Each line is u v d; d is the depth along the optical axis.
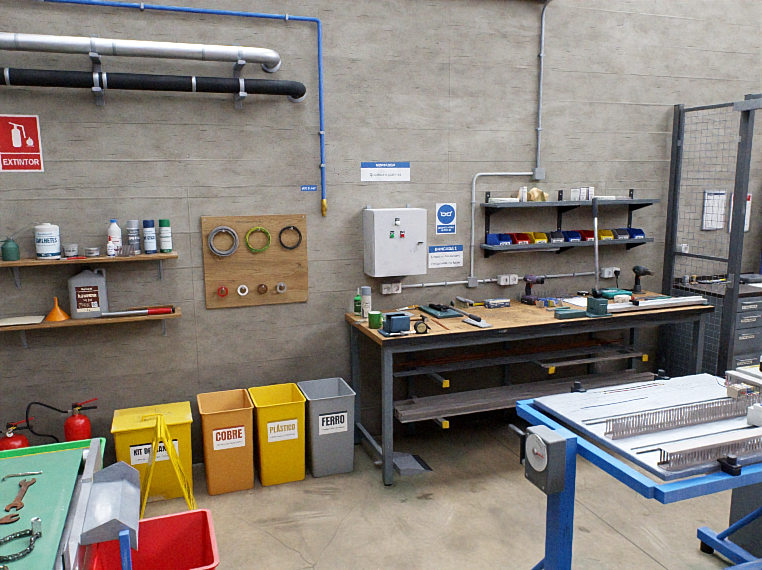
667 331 4.979
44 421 3.638
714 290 4.545
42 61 3.352
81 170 3.497
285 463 3.692
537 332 3.856
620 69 4.585
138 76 3.337
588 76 4.503
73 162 3.477
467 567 2.900
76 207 3.518
